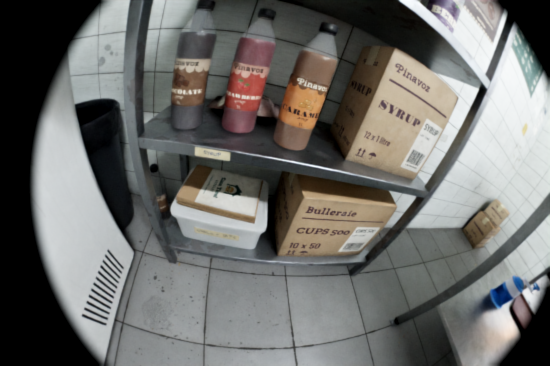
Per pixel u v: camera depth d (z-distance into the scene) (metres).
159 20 0.306
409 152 0.429
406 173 0.473
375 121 0.375
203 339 0.394
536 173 0.833
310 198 0.461
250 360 0.389
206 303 0.499
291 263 0.604
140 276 0.453
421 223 1.185
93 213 0.255
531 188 0.886
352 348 0.491
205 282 0.559
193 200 0.468
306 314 0.582
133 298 0.380
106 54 0.300
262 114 0.454
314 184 0.500
